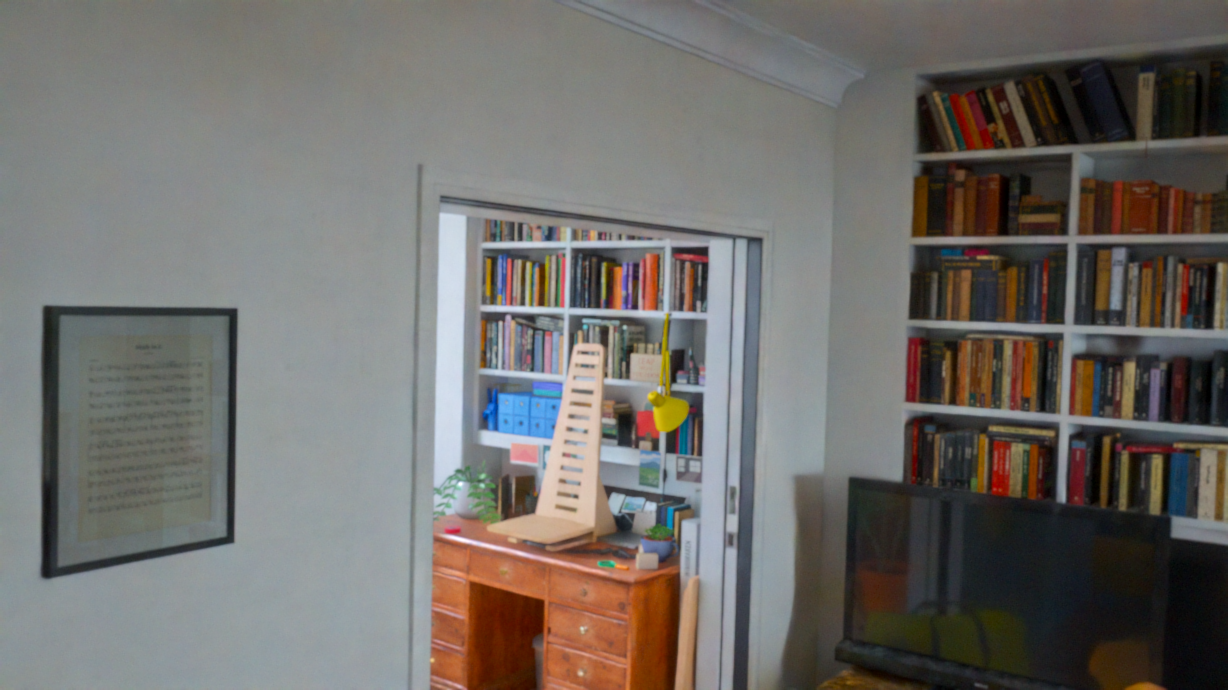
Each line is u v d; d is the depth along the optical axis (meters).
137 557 1.954
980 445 4.011
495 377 5.546
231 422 2.099
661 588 4.302
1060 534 3.548
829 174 4.276
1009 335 3.977
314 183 2.258
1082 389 3.798
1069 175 4.008
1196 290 3.588
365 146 2.364
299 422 2.256
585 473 4.744
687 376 4.760
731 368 3.933
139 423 1.954
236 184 2.108
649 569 4.280
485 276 5.411
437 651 4.866
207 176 2.056
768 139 3.854
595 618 4.277
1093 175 3.954
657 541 4.344
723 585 3.966
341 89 2.304
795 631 4.224
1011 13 3.339
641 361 4.877
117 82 1.904
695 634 4.047
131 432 1.942
